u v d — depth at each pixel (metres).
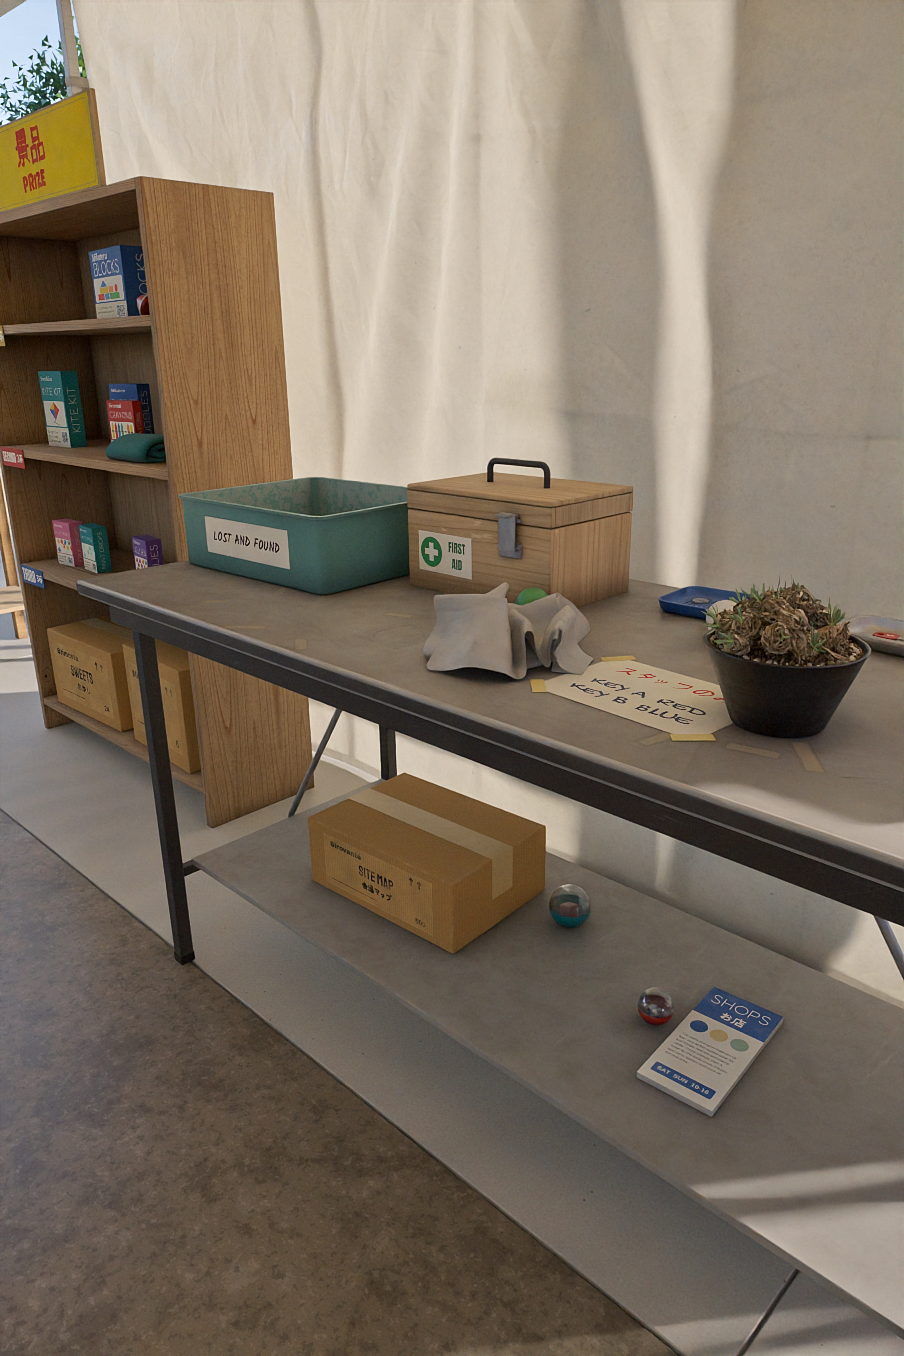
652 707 0.947
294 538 1.405
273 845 1.695
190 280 1.846
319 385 2.202
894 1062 1.161
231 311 1.923
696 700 0.964
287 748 2.287
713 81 1.391
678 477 1.599
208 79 2.198
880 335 1.325
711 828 0.782
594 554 1.318
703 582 1.610
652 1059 1.159
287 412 2.074
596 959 1.366
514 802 2.060
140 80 2.385
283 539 1.423
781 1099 1.107
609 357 1.643
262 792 2.262
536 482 1.401
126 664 2.361
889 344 1.318
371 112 1.860
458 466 1.955
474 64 1.669
